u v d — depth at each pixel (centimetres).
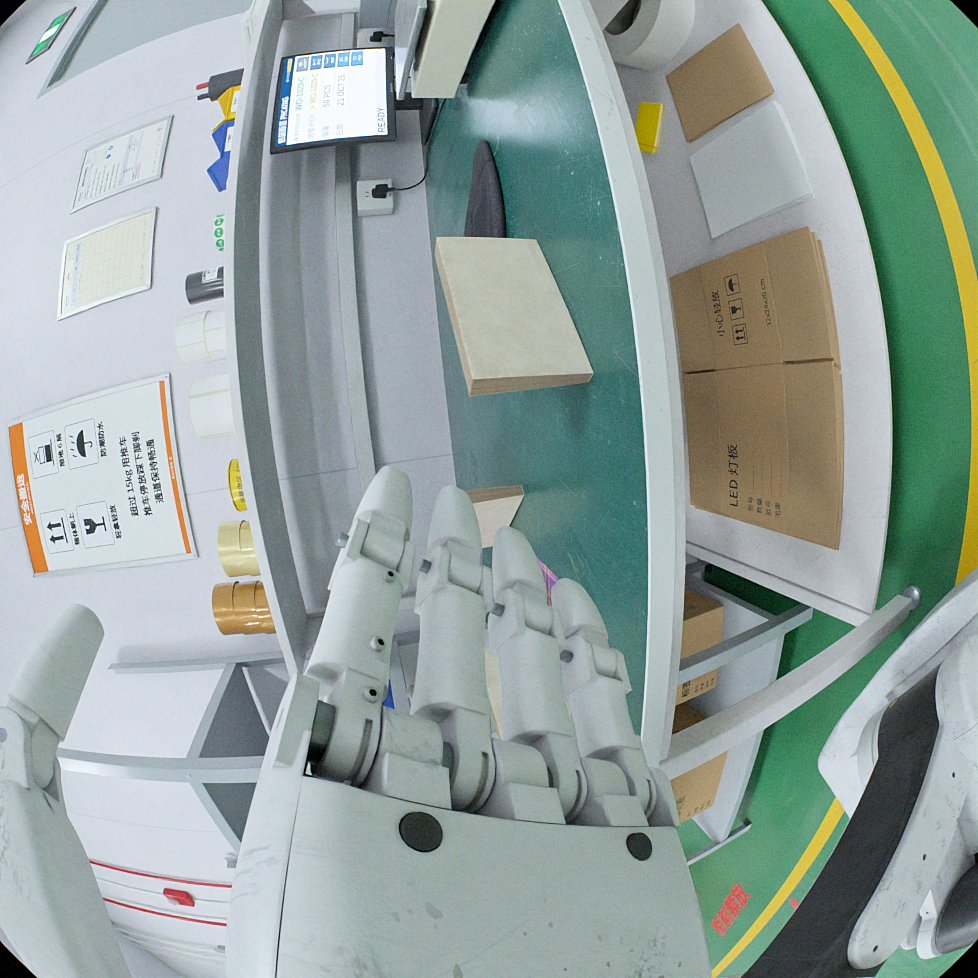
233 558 78.1
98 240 75.3
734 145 65.9
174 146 76.8
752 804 106.7
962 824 19.6
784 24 46.0
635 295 30.3
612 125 27.9
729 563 98.7
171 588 95.0
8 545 77.2
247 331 75.7
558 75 30.2
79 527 85.0
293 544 102.5
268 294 92.7
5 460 74.7
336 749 5.4
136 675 93.8
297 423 99.2
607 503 39.2
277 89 66.1
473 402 80.4
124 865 93.8
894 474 66.0
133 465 88.4
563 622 11.9
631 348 31.7
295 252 92.8
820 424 65.4
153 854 98.0
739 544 94.8
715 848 101.5
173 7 60.6
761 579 88.2
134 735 94.5
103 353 82.1
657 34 62.3
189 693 98.8
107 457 85.8
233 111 61.7
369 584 8.3
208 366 91.3
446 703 7.1
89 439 83.6
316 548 104.2
